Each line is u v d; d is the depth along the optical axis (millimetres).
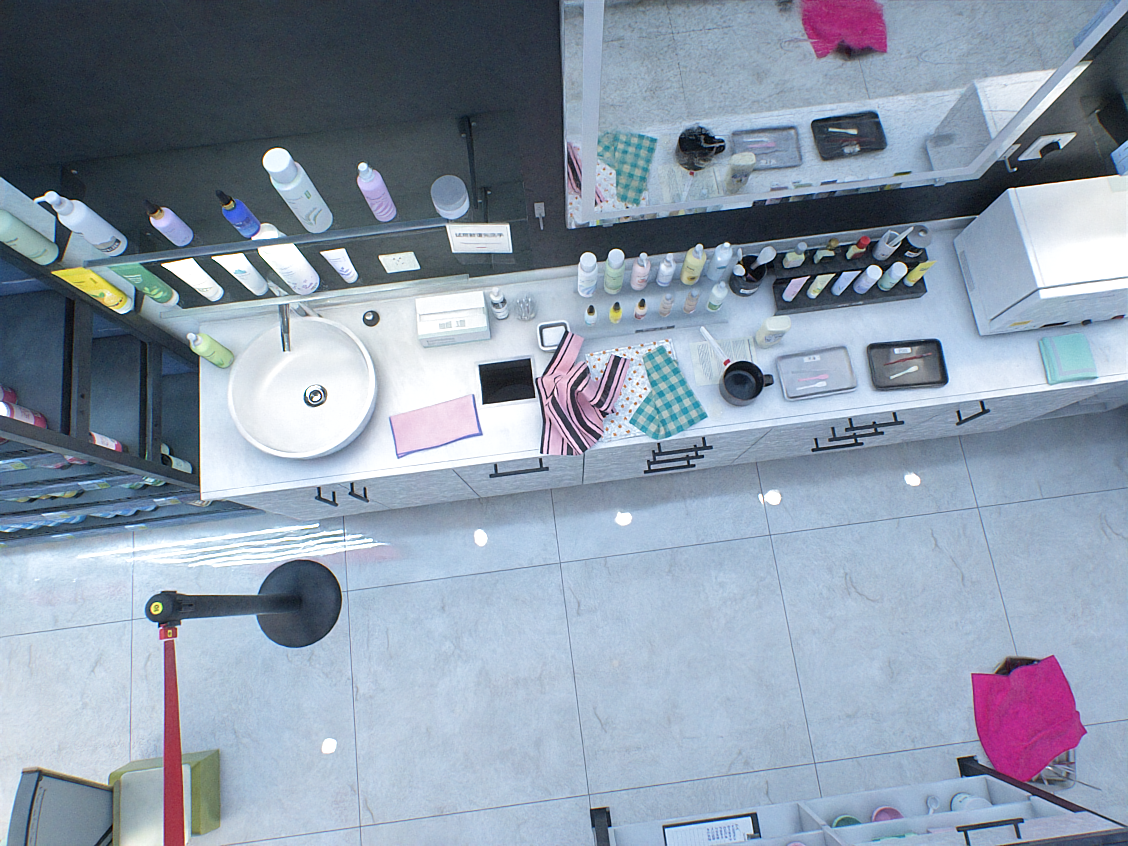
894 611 2650
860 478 2768
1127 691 2576
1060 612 2643
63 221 1157
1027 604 2651
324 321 1898
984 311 1963
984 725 2549
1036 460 2778
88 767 2552
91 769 2551
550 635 2642
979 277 1964
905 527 2722
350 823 2500
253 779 2537
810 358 1992
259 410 1940
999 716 2537
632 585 2682
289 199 1165
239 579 2702
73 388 1656
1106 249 1761
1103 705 2566
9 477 1899
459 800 2514
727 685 2595
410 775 2535
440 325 1951
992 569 2682
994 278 1900
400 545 2726
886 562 2692
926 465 2778
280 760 2551
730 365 1925
